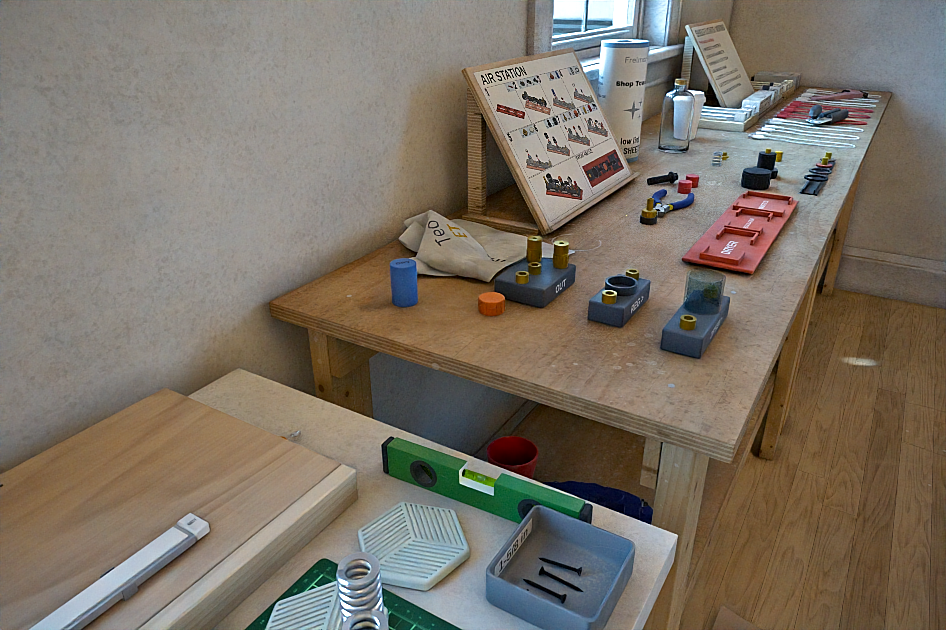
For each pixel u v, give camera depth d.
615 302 0.911
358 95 1.079
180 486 0.672
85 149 0.735
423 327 0.916
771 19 2.883
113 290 0.799
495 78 1.251
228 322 0.957
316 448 0.787
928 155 2.771
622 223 1.298
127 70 0.755
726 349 0.857
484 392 1.705
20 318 0.717
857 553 1.693
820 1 2.769
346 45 1.032
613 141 1.542
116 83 0.748
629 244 1.196
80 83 0.716
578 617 0.536
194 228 0.875
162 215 0.832
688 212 1.357
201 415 0.781
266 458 0.710
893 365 2.509
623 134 1.685
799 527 1.774
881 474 1.961
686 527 0.806
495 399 1.770
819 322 2.824
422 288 1.031
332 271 1.093
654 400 0.755
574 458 1.585
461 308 0.968
